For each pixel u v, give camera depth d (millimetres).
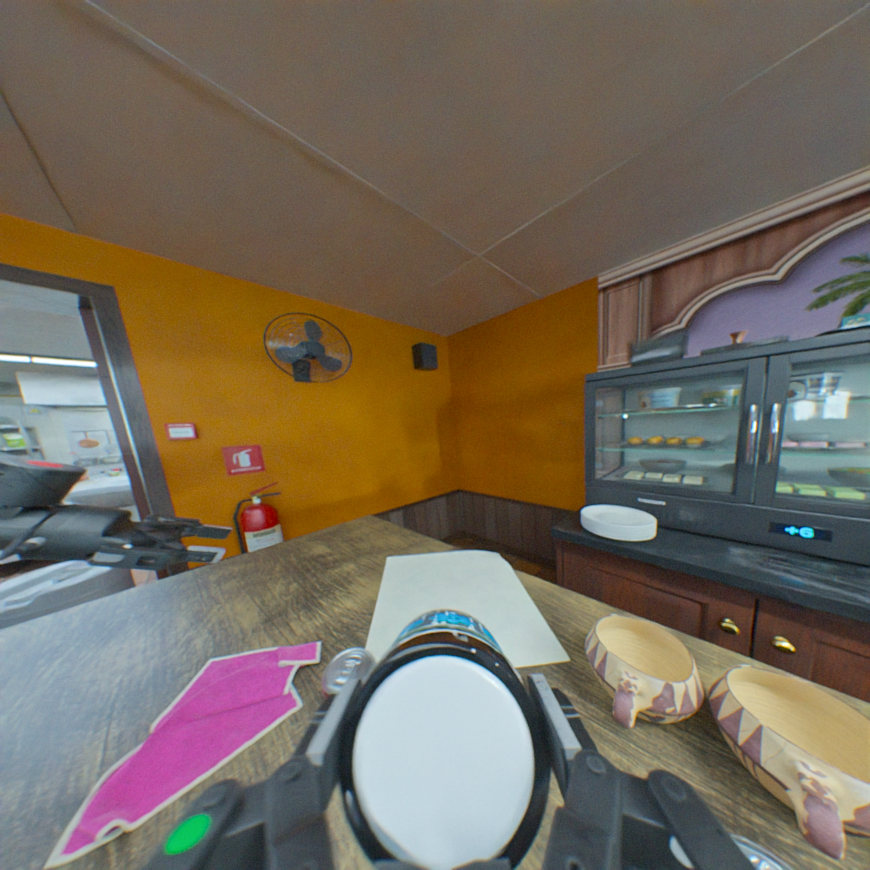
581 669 391
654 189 837
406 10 452
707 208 926
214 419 1168
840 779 206
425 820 84
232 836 69
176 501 1099
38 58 487
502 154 704
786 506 618
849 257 840
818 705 273
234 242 974
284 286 1282
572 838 60
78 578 1033
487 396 1933
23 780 294
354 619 518
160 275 1032
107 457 4083
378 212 872
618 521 772
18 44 468
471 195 825
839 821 185
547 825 242
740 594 588
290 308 1347
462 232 982
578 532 804
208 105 568
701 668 384
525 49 507
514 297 1515
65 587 981
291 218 878
